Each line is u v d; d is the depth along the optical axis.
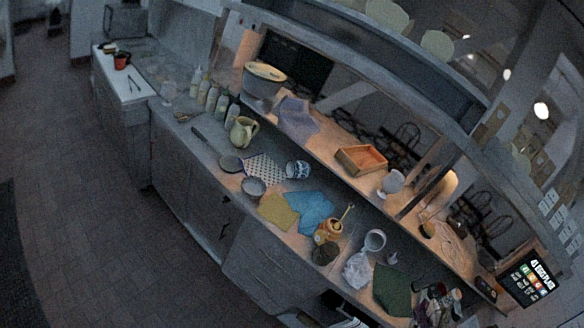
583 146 1.029
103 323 0.721
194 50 1.401
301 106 1.158
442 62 0.637
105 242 1.110
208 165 0.893
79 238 1.003
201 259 1.397
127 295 0.947
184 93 1.234
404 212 0.808
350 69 0.939
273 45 5.190
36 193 0.952
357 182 0.946
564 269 0.336
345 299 0.720
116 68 1.126
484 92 6.230
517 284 0.471
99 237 1.106
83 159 1.440
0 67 1.006
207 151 0.952
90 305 0.750
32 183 0.968
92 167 1.446
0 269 0.407
